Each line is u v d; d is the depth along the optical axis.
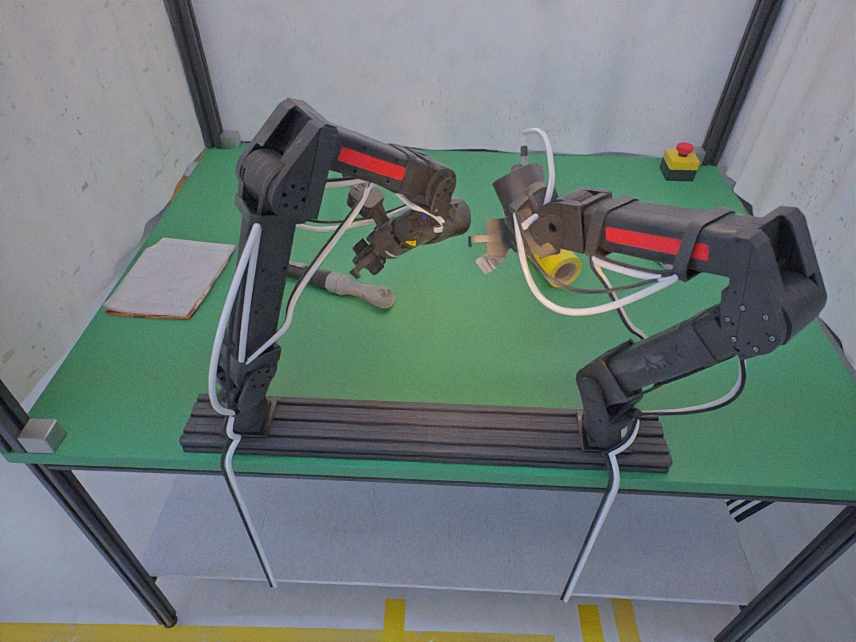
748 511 1.607
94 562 1.482
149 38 1.261
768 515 1.608
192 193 1.379
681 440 0.892
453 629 1.380
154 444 0.871
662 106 1.464
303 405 0.896
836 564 1.513
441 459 0.847
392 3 1.334
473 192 1.405
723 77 1.410
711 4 1.299
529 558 1.275
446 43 1.375
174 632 1.366
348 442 0.842
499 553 1.282
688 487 0.848
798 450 0.883
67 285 1.017
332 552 1.277
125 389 0.946
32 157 0.921
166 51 1.328
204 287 1.115
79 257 1.050
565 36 1.365
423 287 1.144
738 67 1.349
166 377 0.966
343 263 1.195
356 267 0.910
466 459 0.846
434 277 1.167
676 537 1.317
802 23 1.214
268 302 0.738
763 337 0.538
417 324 1.068
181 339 1.030
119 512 1.581
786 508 1.624
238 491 0.850
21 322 0.905
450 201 0.854
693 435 0.899
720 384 0.975
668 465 0.833
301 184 0.654
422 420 0.873
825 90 1.106
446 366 0.994
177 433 0.885
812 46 1.166
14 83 0.873
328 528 1.317
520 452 0.835
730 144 1.488
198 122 1.499
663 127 1.497
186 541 1.290
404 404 0.894
